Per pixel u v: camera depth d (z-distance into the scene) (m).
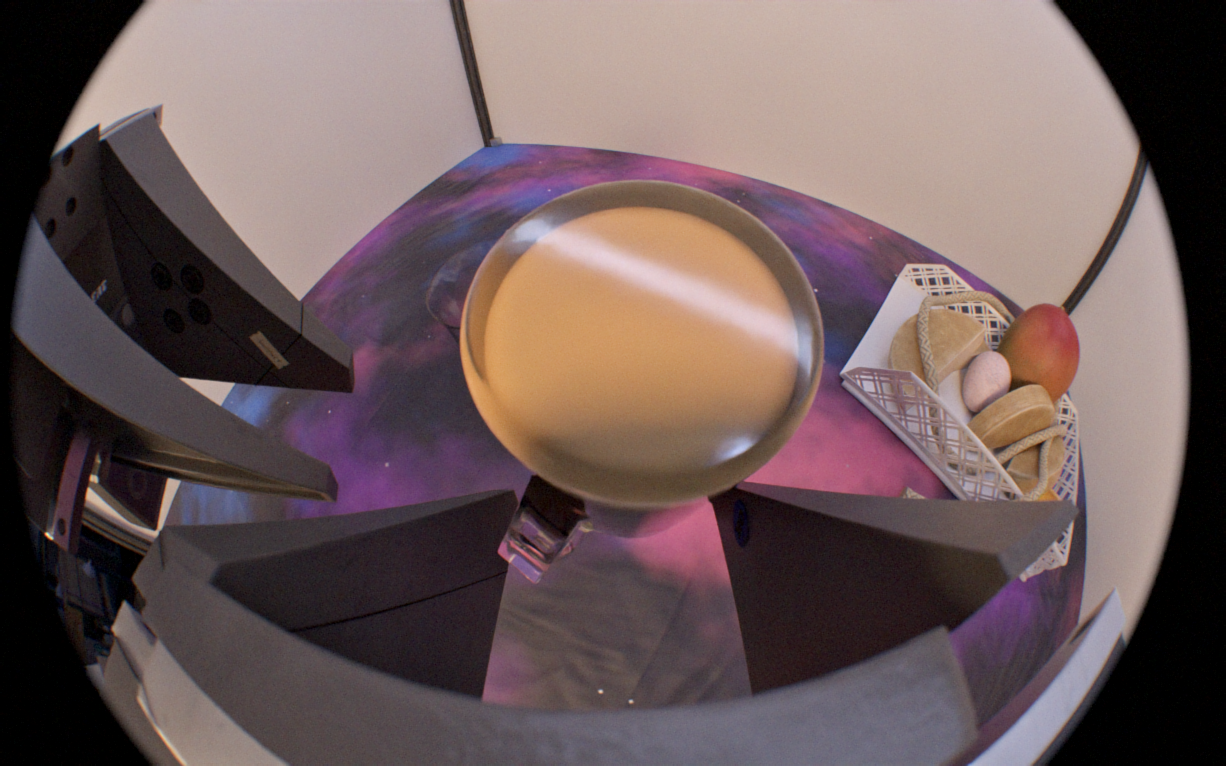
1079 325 0.207
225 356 0.059
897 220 0.414
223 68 0.139
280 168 0.311
